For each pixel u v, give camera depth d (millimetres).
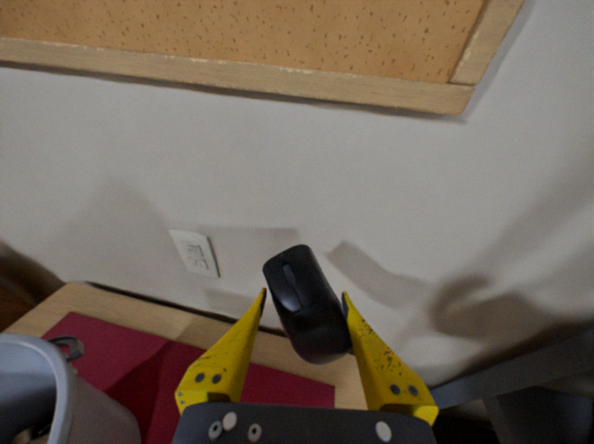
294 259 186
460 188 187
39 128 247
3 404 267
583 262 209
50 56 172
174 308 551
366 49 132
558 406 335
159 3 139
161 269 419
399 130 168
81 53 165
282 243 288
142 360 407
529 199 181
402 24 122
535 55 126
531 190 176
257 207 255
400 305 324
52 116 232
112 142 238
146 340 436
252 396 377
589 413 331
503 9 107
